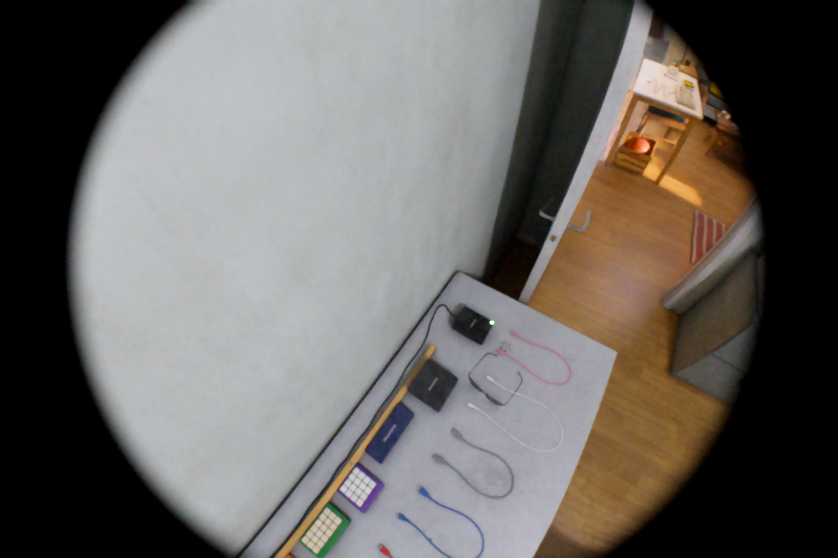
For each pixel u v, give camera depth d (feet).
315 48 1.015
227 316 1.233
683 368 4.987
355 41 1.140
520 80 2.923
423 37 1.457
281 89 0.989
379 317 2.616
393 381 3.248
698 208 8.017
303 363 1.909
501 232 5.731
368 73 1.282
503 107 2.859
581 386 3.105
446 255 3.446
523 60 2.747
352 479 2.626
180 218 0.897
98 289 0.748
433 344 3.475
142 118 0.680
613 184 8.700
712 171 9.075
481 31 1.883
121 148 0.667
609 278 6.767
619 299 6.432
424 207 2.384
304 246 1.451
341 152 1.376
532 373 3.213
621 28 3.511
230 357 1.343
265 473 2.106
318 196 1.381
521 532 2.368
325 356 2.115
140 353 0.946
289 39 0.919
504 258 7.242
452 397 3.123
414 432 2.938
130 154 0.695
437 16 1.461
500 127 3.042
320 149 1.265
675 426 4.799
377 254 2.087
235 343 1.336
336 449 2.864
